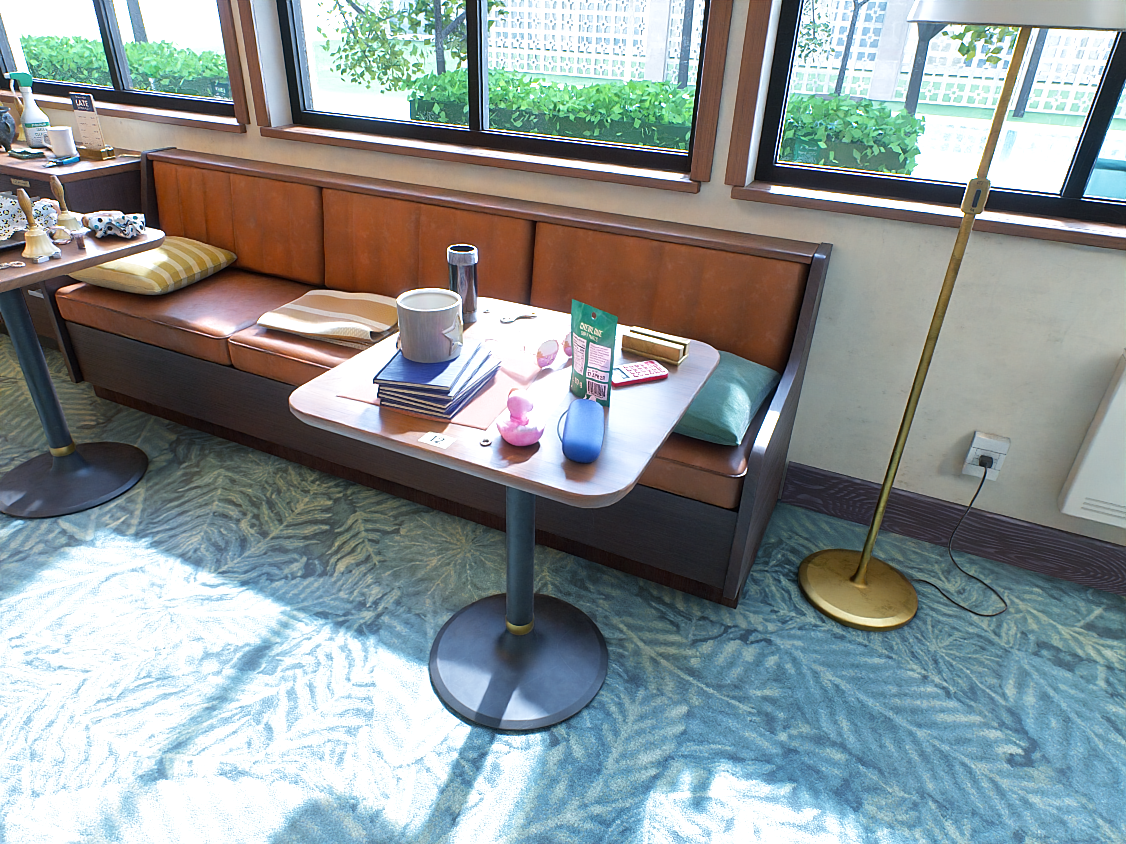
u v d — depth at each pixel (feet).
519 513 4.870
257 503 7.234
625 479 3.489
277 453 7.949
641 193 6.836
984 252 5.849
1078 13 3.712
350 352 6.901
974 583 6.574
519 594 5.220
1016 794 4.793
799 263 6.072
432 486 6.907
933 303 6.172
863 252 6.233
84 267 6.087
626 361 4.649
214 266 8.378
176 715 5.092
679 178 6.625
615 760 4.907
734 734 5.115
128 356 8.097
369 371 4.398
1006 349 6.085
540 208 7.062
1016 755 5.047
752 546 6.181
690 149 6.794
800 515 7.374
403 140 7.862
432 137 7.889
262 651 5.613
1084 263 5.595
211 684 5.330
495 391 4.224
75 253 6.135
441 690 5.309
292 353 6.915
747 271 6.242
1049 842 4.519
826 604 6.169
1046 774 4.928
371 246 7.761
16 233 6.373
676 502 5.782
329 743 4.944
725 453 5.576
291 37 8.107
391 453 6.952
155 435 8.267
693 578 6.041
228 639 5.705
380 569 6.463
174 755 4.826
